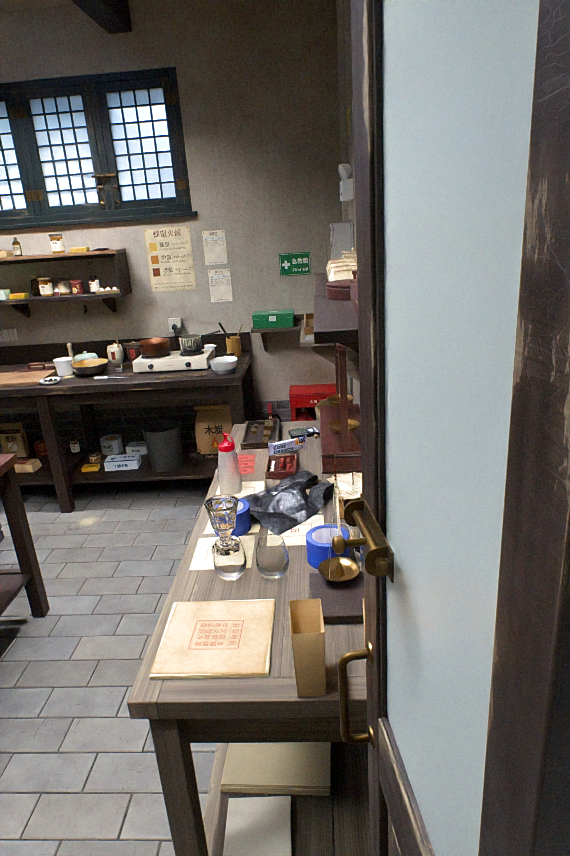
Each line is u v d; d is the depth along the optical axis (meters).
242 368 3.506
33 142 3.586
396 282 0.573
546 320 0.287
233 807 1.533
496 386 0.378
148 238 3.743
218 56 3.369
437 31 0.414
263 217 3.665
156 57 3.386
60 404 3.480
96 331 3.976
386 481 0.694
